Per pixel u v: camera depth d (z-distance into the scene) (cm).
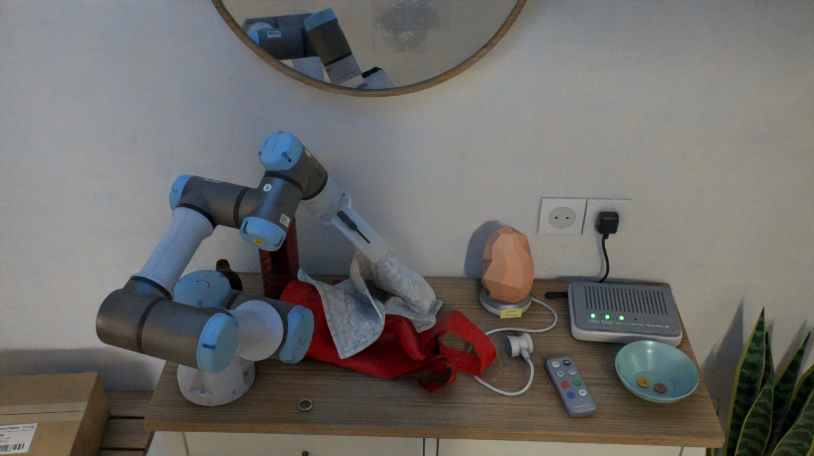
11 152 149.6
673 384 138.7
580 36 133.2
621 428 131.9
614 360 144.2
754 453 163.3
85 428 162.4
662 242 157.4
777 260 159.2
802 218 153.2
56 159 150.2
